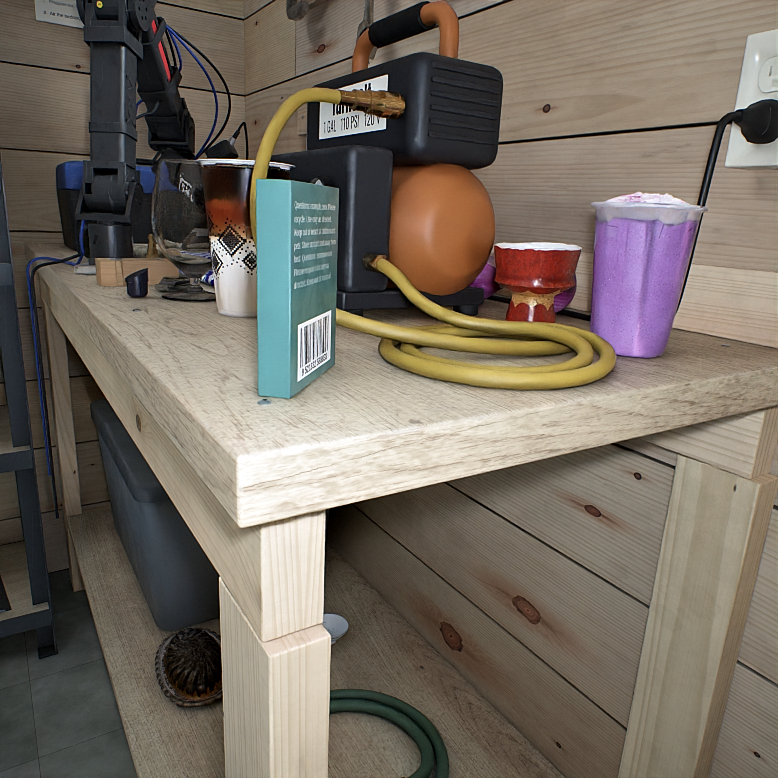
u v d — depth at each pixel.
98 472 1.742
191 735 0.956
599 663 0.845
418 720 0.987
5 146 1.443
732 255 0.637
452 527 1.098
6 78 1.412
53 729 1.228
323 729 0.370
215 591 1.205
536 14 0.818
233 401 0.352
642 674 0.733
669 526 0.682
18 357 1.269
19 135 1.451
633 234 0.487
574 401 0.387
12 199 1.476
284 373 0.357
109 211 0.936
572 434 0.393
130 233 0.936
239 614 0.374
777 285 0.585
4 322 1.240
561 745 0.924
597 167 0.764
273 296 0.346
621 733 0.826
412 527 1.210
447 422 0.336
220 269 0.607
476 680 1.086
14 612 1.381
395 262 0.630
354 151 0.568
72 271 0.942
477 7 0.909
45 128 1.475
